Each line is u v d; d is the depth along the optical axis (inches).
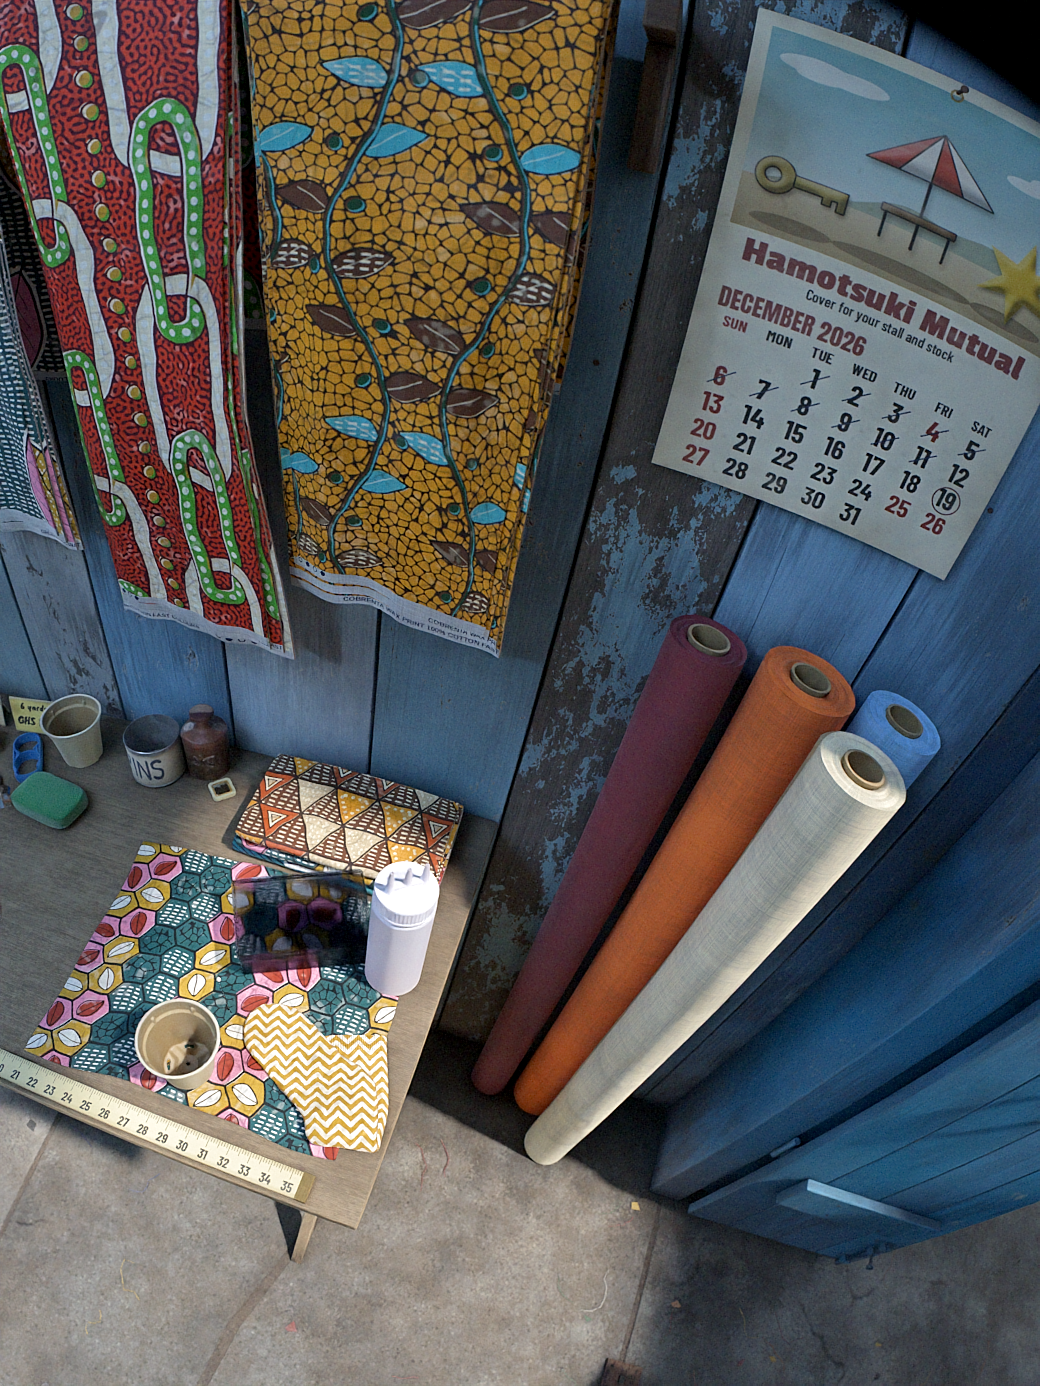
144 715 45.61
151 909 39.78
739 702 29.59
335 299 17.91
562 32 8.96
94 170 15.27
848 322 14.88
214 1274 58.62
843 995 38.05
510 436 20.10
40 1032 36.53
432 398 19.89
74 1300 57.37
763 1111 44.29
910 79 7.38
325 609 34.22
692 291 16.61
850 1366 53.06
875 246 12.40
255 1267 58.91
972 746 25.24
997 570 18.95
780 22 7.74
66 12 10.15
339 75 11.51
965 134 7.90
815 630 25.05
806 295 14.83
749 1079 48.26
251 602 30.28
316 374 20.62
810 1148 42.41
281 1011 36.76
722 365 18.11
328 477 24.12
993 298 11.61
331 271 17.11
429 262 15.99
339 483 24.28
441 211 14.50
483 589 25.90
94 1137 63.78
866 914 36.19
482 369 18.35
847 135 9.89
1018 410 13.96
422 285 16.70
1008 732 23.72
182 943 38.83
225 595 30.43
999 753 24.72
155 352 20.99
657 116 11.69
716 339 17.45
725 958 31.65
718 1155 50.30
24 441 24.87
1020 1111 29.85
